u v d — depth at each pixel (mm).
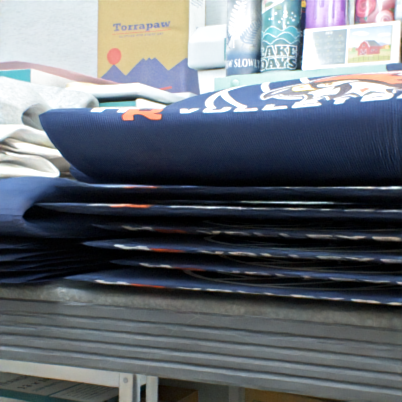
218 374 362
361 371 336
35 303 405
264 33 1335
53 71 1662
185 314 370
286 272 332
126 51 1877
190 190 342
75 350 395
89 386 1828
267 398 1492
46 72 1687
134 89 1412
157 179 390
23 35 2235
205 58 1500
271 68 1322
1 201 376
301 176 348
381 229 337
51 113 363
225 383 362
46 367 1452
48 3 2194
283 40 1316
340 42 1270
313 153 321
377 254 317
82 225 430
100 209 361
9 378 1907
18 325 411
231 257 391
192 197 364
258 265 356
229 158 342
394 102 288
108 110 351
